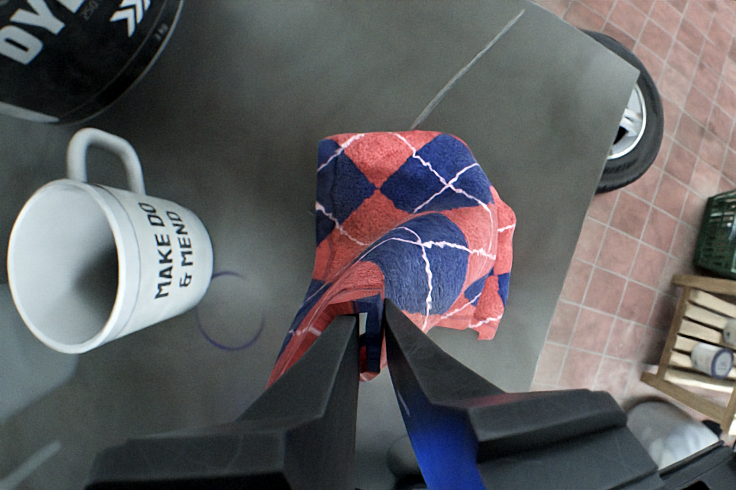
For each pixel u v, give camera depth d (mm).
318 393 53
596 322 1311
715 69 1496
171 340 138
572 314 1255
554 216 288
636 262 1376
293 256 186
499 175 260
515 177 267
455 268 151
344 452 63
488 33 235
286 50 159
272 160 169
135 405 120
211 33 124
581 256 1248
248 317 171
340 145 157
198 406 150
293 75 166
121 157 91
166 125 120
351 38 183
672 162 1417
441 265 141
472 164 210
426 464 75
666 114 1373
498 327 274
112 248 101
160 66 108
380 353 92
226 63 137
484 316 259
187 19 110
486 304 259
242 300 168
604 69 294
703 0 1416
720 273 1574
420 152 191
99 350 103
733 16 1533
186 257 123
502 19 239
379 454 228
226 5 125
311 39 167
